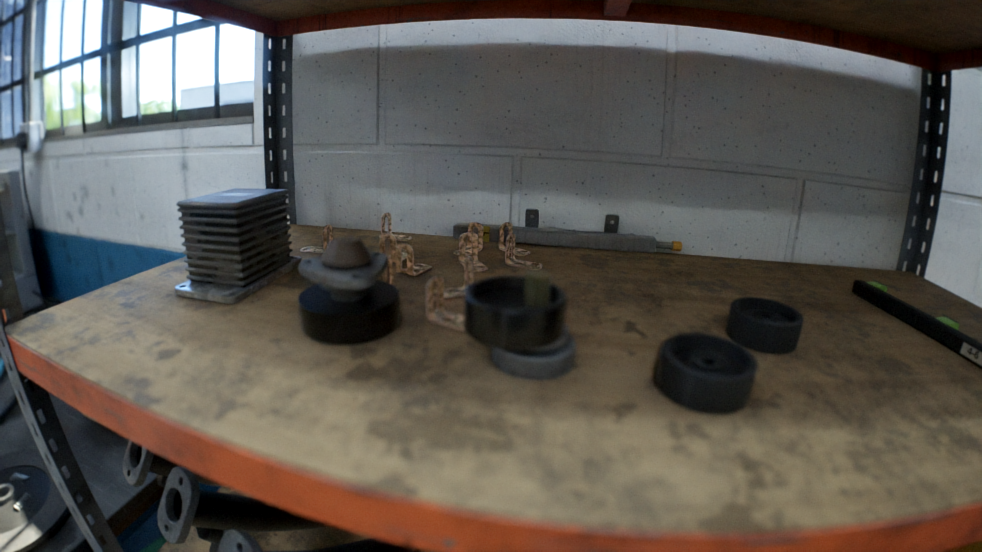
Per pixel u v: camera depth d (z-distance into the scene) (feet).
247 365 0.907
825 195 1.837
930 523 0.409
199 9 1.573
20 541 0.972
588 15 1.806
